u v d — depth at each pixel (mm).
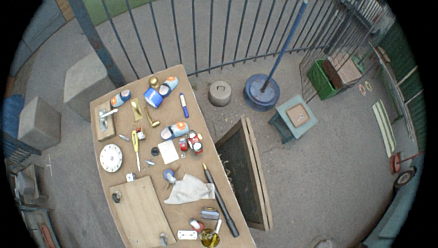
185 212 761
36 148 1316
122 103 907
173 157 839
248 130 807
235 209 775
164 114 904
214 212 626
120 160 801
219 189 802
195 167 830
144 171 811
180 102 928
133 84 954
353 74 1476
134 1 2150
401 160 1492
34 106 1053
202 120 902
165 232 707
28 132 982
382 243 665
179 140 866
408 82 1700
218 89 1647
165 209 760
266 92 1690
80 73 1166
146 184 775
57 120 1521
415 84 1452
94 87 1189
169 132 873
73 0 436
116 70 1142
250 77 1707
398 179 1404
